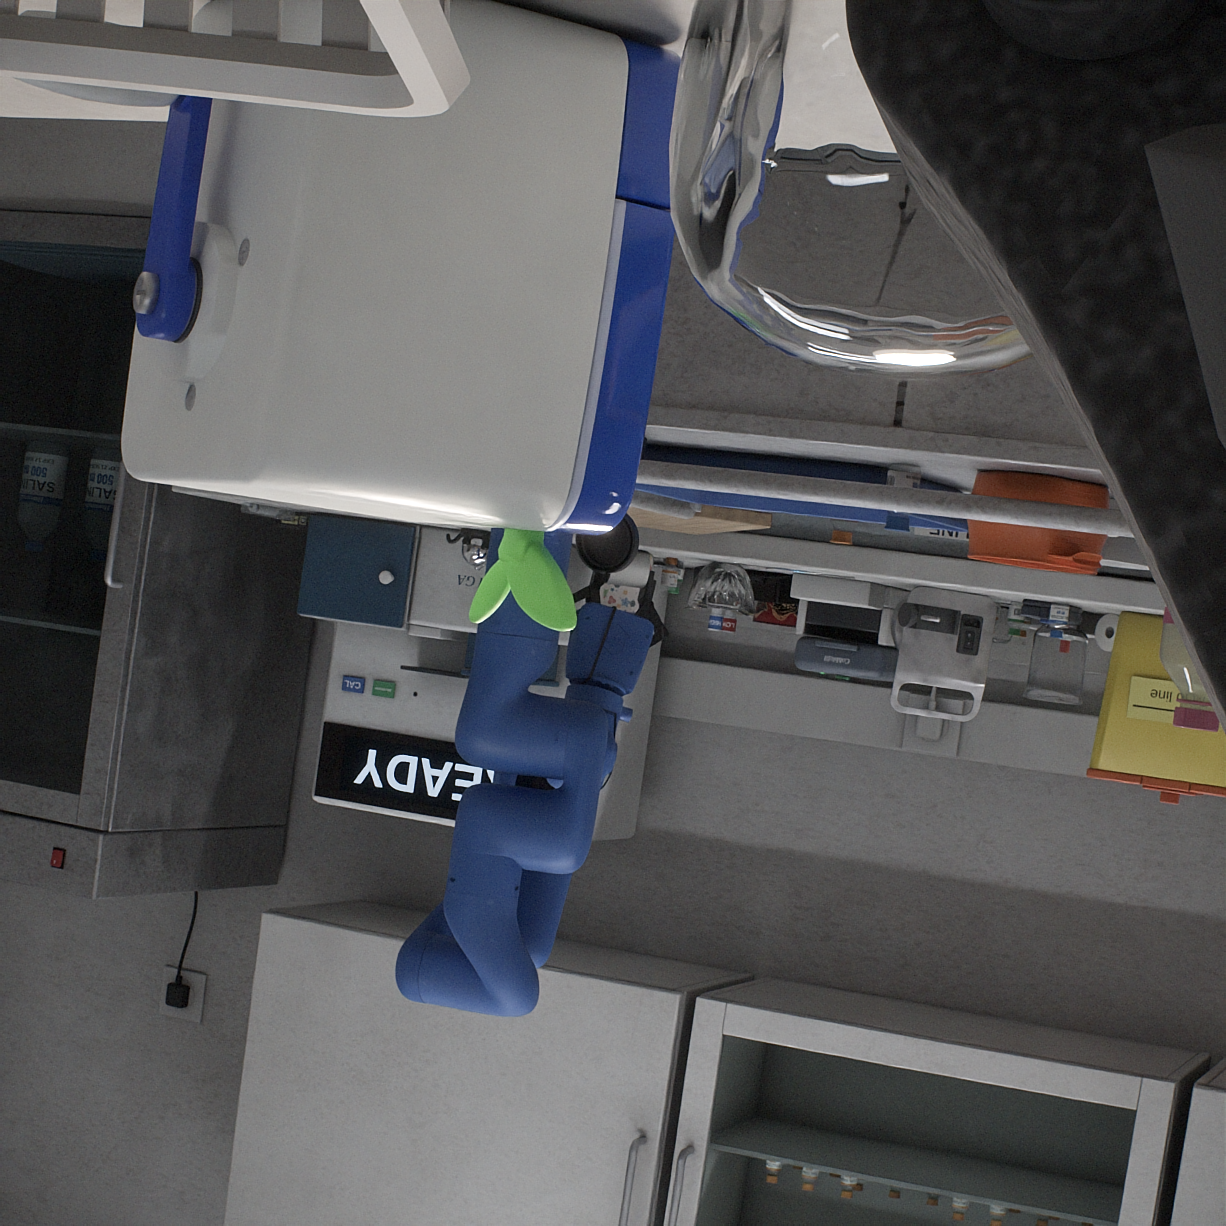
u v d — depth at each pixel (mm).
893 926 3670
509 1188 3516
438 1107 3565
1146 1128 3188
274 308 398
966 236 228
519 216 416
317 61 285
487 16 413
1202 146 62
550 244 419
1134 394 204
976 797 3636
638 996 3461
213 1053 4085
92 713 3539
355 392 403
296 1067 3654
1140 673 3021
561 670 3467
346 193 399
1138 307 206
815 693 3684
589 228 423
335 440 403
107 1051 4162
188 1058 4102
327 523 3488
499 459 419
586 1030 3487
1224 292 64
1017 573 3003
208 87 286
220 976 4087
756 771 3764
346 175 399
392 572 3446
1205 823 3509
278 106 408
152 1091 4125
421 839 3964
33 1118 4212
